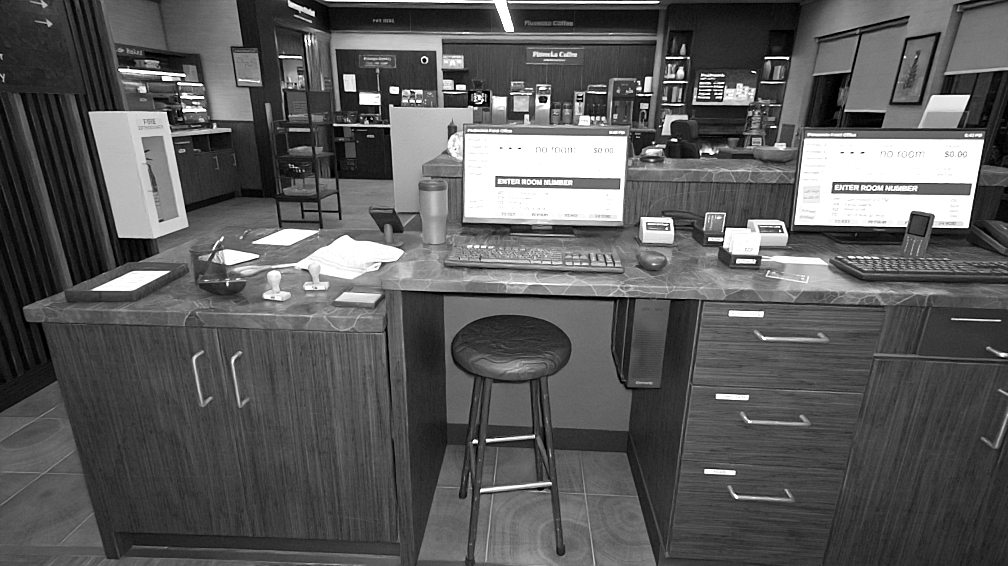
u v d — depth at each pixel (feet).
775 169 5.321
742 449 4.282
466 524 5.506
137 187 8.981
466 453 5.618
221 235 6.400
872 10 20.827
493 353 4.470
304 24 25.330
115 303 4.266
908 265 4.189
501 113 27.913
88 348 4.292
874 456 4.237
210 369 4.300
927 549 4.487
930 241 5.242
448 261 4.202
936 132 4.897
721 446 4.284
